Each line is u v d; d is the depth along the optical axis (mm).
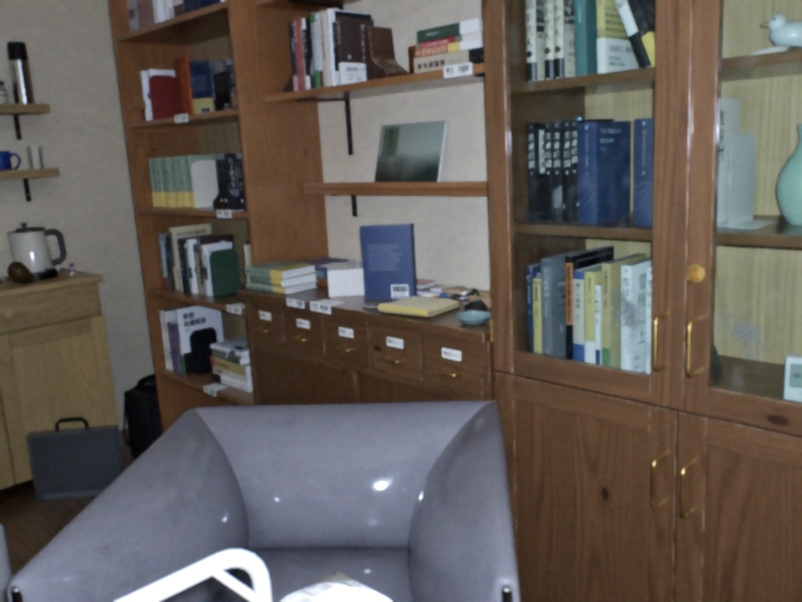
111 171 3429
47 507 2820
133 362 3601
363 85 1960
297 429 1554
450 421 1546
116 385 3552
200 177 2679
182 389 3079
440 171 2077
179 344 2887
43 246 2991
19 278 2889
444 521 1181
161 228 2940
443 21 2025
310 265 2231
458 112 2045
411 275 1997
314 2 2208
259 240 2349
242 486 1526
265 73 2301
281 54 2335
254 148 2301
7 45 3000
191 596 1258
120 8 2737
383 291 2025
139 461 1367
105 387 3094
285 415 1587
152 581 1181
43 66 3176
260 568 669
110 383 3108
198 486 1382
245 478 1526
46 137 3214
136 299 3578
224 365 2740
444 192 1993
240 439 1559
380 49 2038
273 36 2307
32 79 3150
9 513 2788
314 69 2154
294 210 2432
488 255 2060
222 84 2626
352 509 1475
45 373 2924
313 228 2495
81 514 1171
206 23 2464
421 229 2224
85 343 3023
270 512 1502
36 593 1009
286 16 2333
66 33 3227
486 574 975
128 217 3508
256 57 2272
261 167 2326
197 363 2931
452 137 2076
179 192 2732
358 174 2378
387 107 2233
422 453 1508
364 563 1416
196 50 2898
